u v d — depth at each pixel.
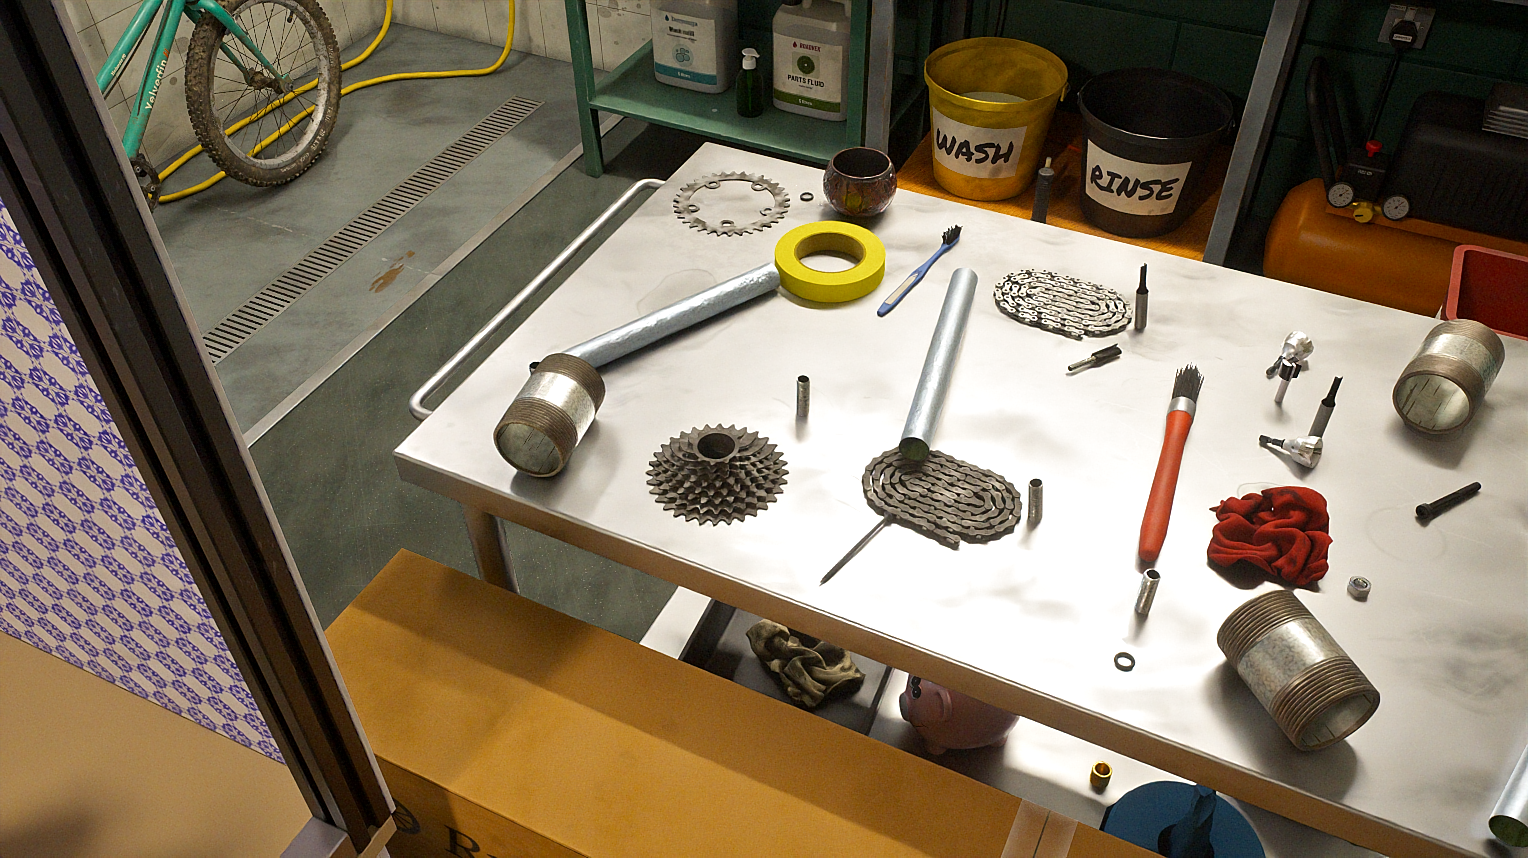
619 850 1.010
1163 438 1.186
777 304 1.351
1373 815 0.893
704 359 1.283
